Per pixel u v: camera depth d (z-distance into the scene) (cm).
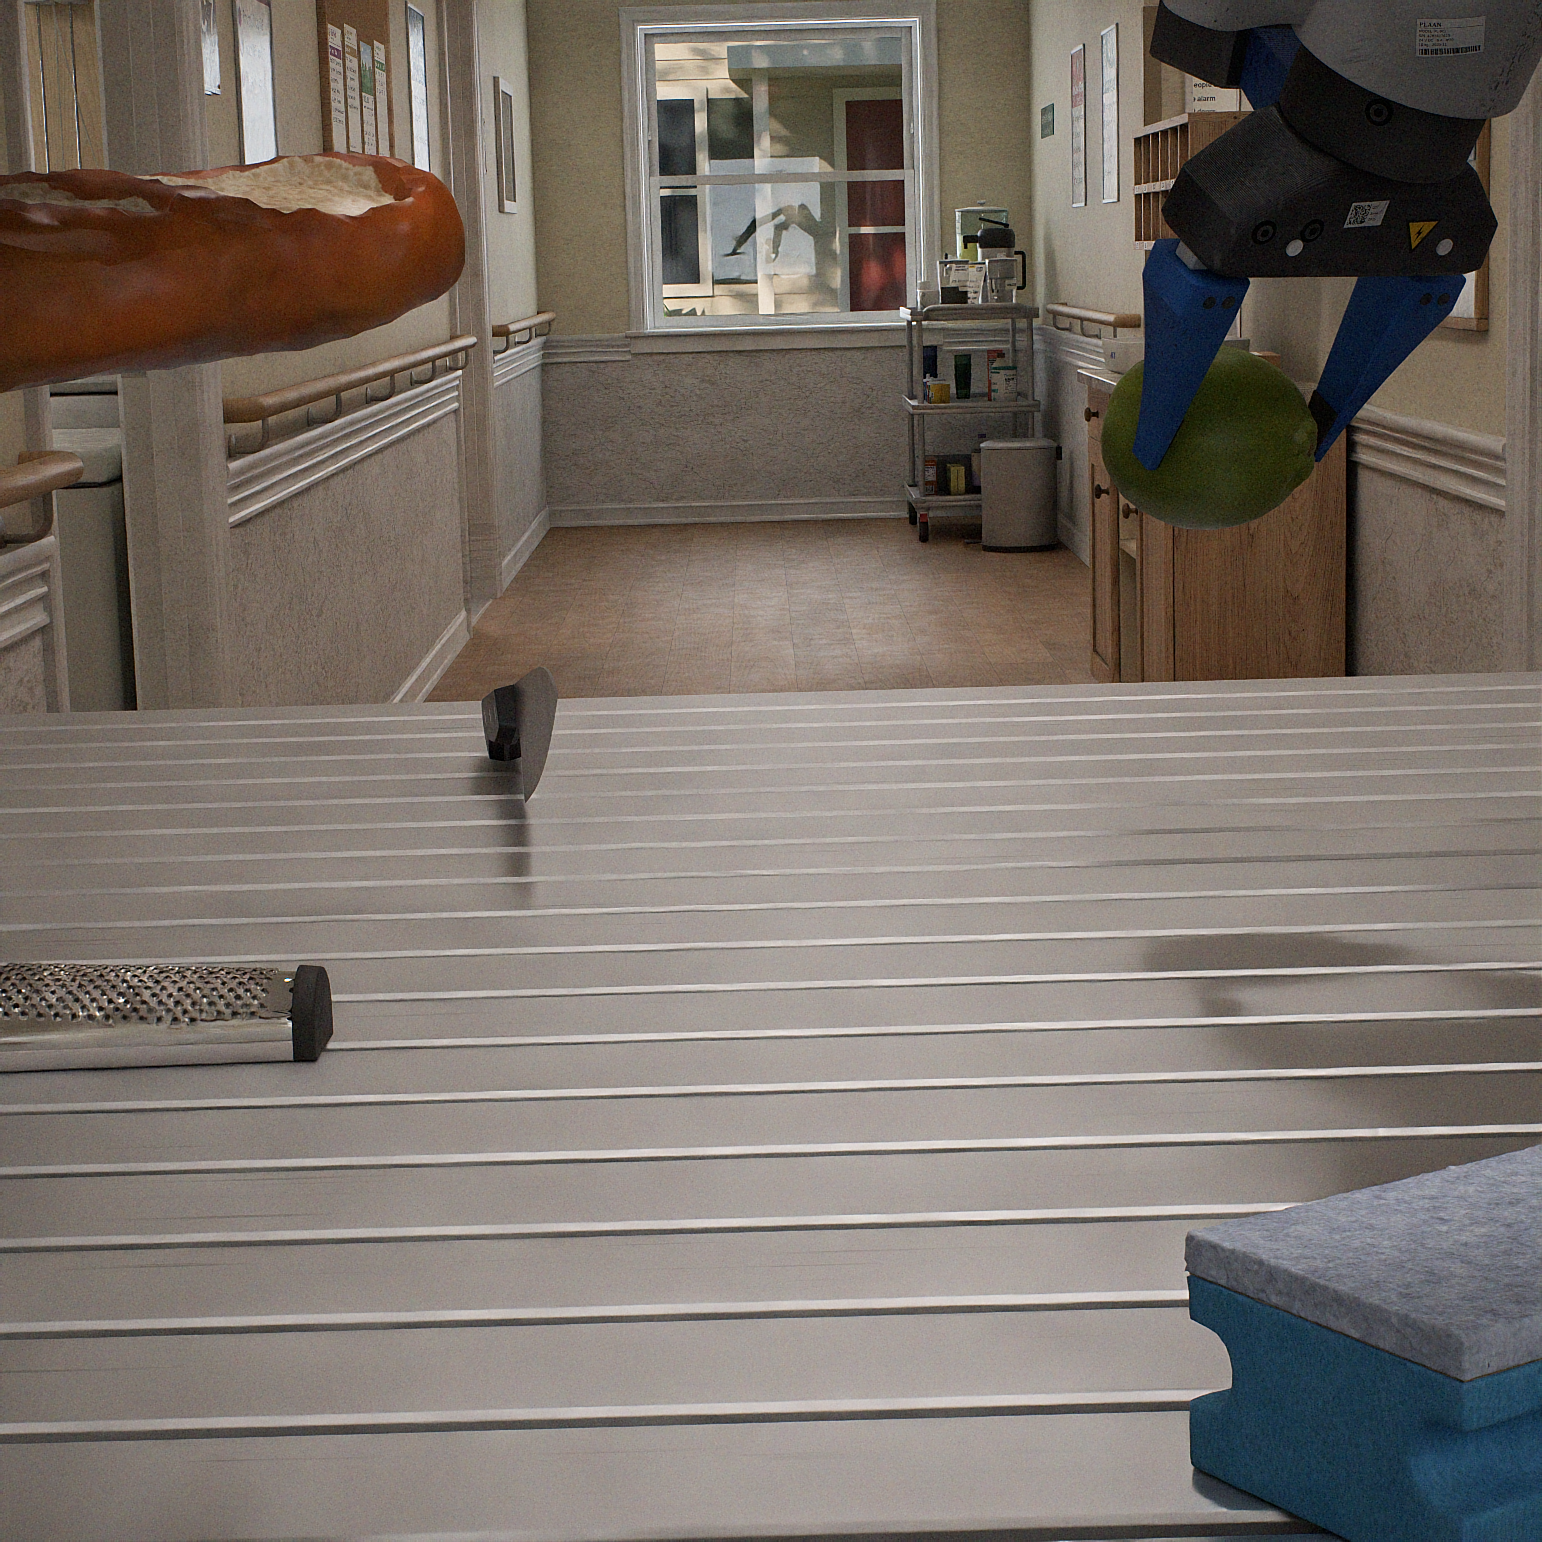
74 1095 85.3
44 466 364.2
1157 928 102.3
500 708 130.1
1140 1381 61.7
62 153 900.3
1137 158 738.8
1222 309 97.2
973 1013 91.7
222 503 518.1
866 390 1331.8
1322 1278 53.8
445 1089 84.9
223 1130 81.4
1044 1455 58.1
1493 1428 53.1
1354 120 93.5
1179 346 97.8
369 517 726.2
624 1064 87.0
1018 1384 61.7
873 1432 59.4
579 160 1315.2
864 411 1333.2
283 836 123.2
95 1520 56.3
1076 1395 61.1
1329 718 146.0
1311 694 154.8
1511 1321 51.4
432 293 47.9
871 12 1304.6
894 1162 76.9
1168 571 618.2
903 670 853.1
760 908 107.9
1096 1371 62.3
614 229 1320.1
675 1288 68.0
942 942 102.0
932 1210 73.0
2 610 367.5
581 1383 62.4
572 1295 67.7
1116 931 102.1
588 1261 70.0
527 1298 67.6
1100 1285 67.4
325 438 645.4
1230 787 128.3
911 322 1289.6
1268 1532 55.2
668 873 113.8
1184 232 96.3
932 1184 75.0
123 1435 61.0
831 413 1333.3
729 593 1058.5
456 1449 59.1
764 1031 90.4
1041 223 1274.4
